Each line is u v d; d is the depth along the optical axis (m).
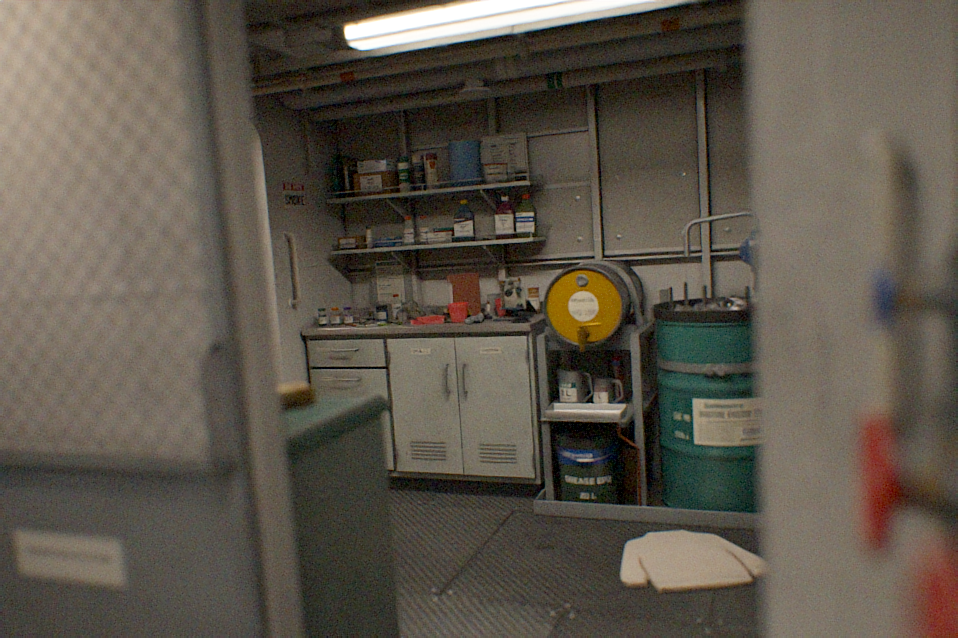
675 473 3.553
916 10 0.994
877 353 1.004
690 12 2.769
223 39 1.390
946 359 0.819
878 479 0.682
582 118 4.109
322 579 1.768
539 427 3.877
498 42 3.034
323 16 2.563
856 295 1.062
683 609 2.702
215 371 1.417
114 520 1.574
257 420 1.457
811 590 1.134
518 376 3.822
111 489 1.566
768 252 1.095
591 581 2.966
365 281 4.740
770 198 1.085
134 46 1.445
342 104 4.339
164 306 1.499
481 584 3.005
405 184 4.267
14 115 1.575
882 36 1.011
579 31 2.920
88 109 1.504
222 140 1.402
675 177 3.977
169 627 1.558
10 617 1.728
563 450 3.690
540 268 4.330
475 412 3.931
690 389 3.416
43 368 1.638
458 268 4.437
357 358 4.138
